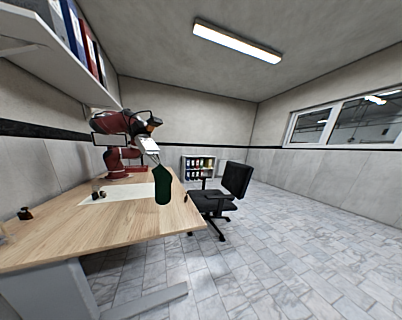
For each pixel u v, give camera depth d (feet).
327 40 3.908
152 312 1.837
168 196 1.453
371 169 4.503
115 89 5.761
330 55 4.513
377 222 4.395
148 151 1.323
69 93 2.521
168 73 5.910
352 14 3.151
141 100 6.799
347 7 3.001
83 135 3.079
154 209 1.782
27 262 0.939
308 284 2.285
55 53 1.414
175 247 3.040
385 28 3.479
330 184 5.602
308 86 6.237
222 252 2.934
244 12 3.177
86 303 1.434
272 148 8.348
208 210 2.997
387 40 3.847
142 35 3.923
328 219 4.496
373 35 3.697
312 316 1.844
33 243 1.116
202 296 2.053
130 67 5.542
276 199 6.181
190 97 7.589
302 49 4.283
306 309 1.924
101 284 2.186
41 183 1.927
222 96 8.234
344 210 5.212
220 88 7.237
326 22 3.364
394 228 4.072
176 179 3.476
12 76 1.604
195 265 2.590
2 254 0.998
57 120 2.300
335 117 5.555
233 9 3.116
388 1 2.859
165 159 8.424
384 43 3.955
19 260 0.951
